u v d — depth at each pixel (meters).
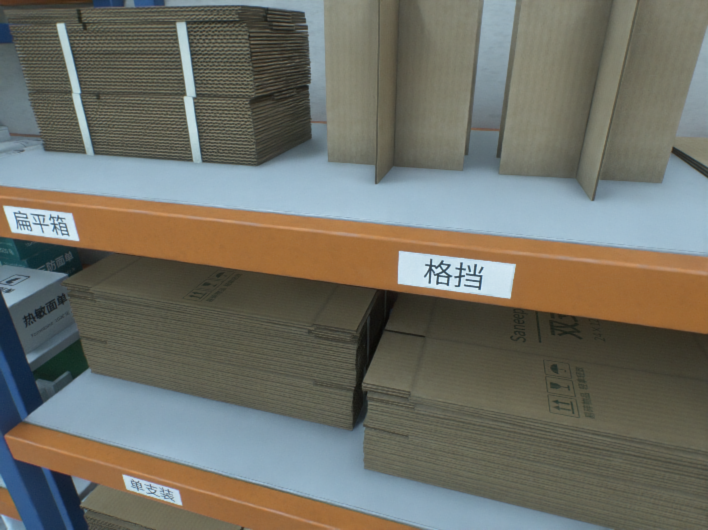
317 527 0.565
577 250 0.353
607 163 0.514
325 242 0.396
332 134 0.589
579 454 0.522
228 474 0.627
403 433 0.588
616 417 0.516
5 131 1.050
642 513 0.529
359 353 0.658
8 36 0.646
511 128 0.523
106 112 0.615
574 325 0.681
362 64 0.544
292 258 0.413
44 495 0.776
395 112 0.556
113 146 0.636
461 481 0.591
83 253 1.261
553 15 0.470
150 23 0.545
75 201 0.467
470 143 0.706
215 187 0.505
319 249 0.401
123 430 0.698
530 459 0.544
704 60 0.707
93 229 0.467
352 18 0.527
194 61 0.553
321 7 0.831
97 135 0.635
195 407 0.741
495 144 0.699
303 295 0.699
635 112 0.487
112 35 0.567
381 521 0.566
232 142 0.581
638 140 0.498
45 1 0.943
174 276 0.758
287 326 0.640
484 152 0.651
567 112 0.503
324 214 0.426
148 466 0.640
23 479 0.735
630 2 0.397
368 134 0.576
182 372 0.746
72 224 0.472
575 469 0.534
